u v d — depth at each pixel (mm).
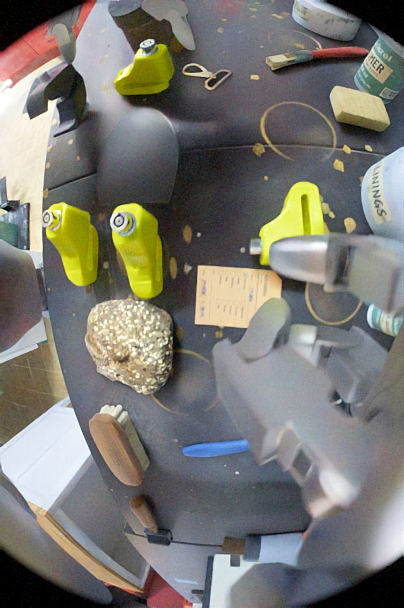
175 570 338
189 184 195
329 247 80
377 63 96
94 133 195
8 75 823
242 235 197
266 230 167
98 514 877
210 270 204
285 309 90
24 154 1117
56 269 224
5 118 1085
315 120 168
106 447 208
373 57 94
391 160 124
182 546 294
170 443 240
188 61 169
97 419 206
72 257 182
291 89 164
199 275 205
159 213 202
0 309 207
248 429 53
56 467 629
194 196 196
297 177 182
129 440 226
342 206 180
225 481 242
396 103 143
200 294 208
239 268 201
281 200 187
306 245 86
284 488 235
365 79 128
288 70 158
